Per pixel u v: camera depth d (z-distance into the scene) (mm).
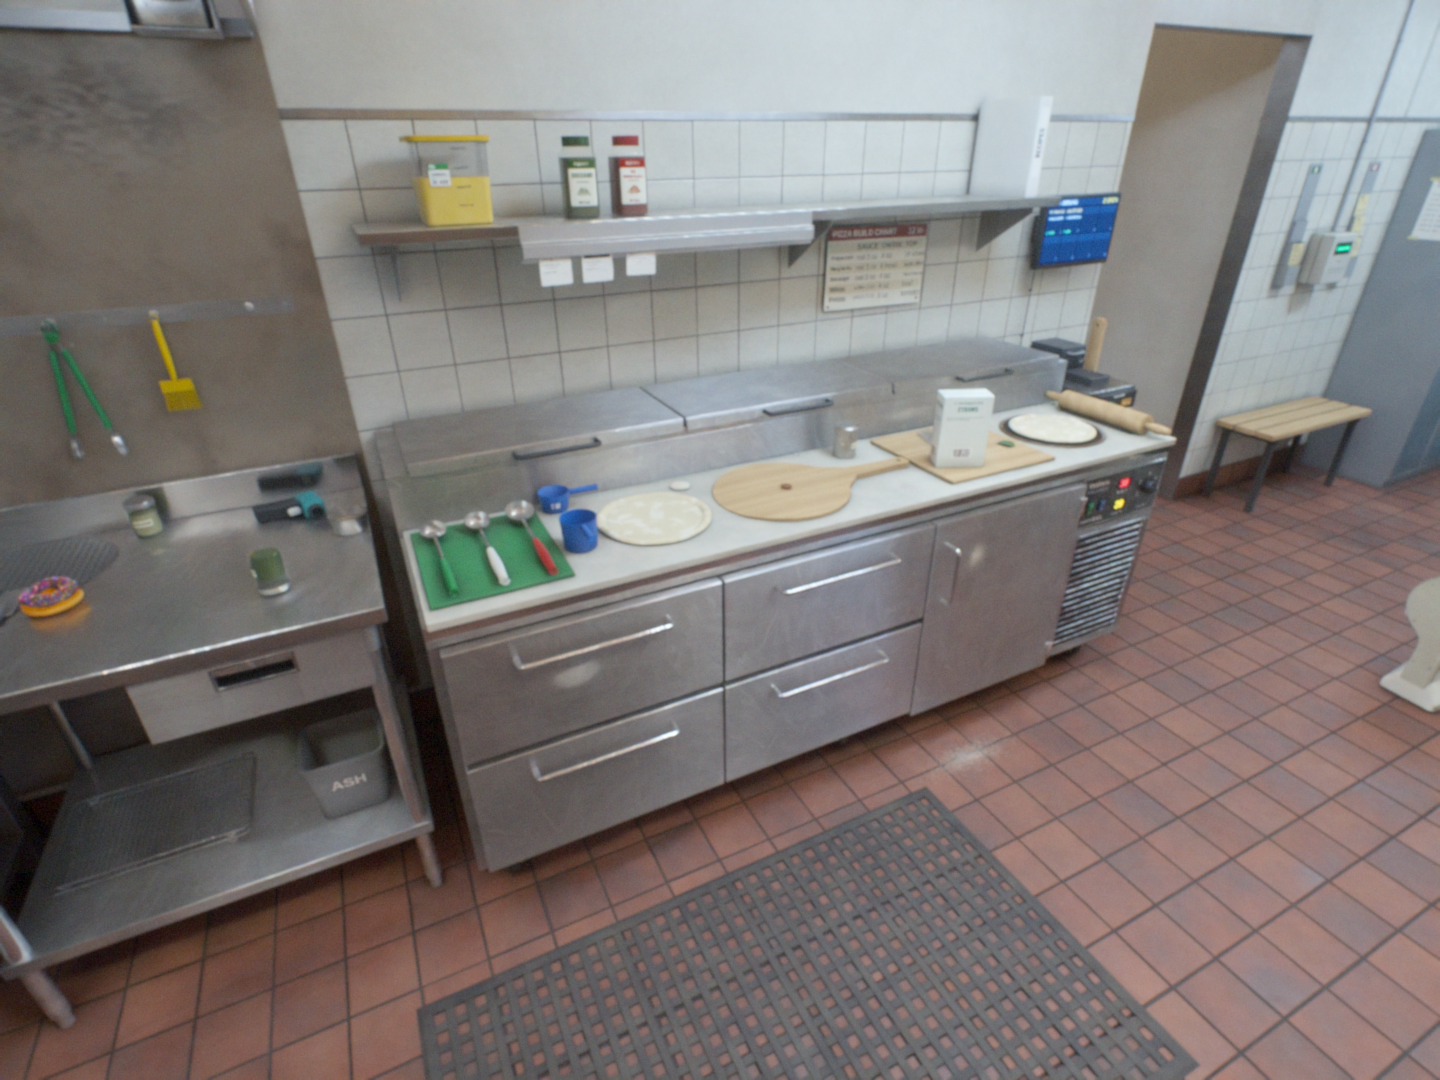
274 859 1783
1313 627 3010
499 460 1890
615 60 1994
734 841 2114
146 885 1724
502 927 1889
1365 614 3087
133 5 1326
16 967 1559
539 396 2283
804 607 1927
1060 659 2844
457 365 2139
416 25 1776
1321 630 2991
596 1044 1633
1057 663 2822
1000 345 2791
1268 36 3128
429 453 1860
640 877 2013
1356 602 3168
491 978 1768
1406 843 2078
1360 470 4272
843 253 2531
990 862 2035
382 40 1759
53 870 1764
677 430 2082
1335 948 1810
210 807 1907
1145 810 2193
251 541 1829
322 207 1842
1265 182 3378
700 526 1837
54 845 1828
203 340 1844
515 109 1939
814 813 2200
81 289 1702
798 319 2576
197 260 1773
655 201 2195
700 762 1996
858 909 1914
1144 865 2026
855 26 2242
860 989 1737
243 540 1834
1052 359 2633
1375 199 3782
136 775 2033
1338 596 3219
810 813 2205
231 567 1714
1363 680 2709
